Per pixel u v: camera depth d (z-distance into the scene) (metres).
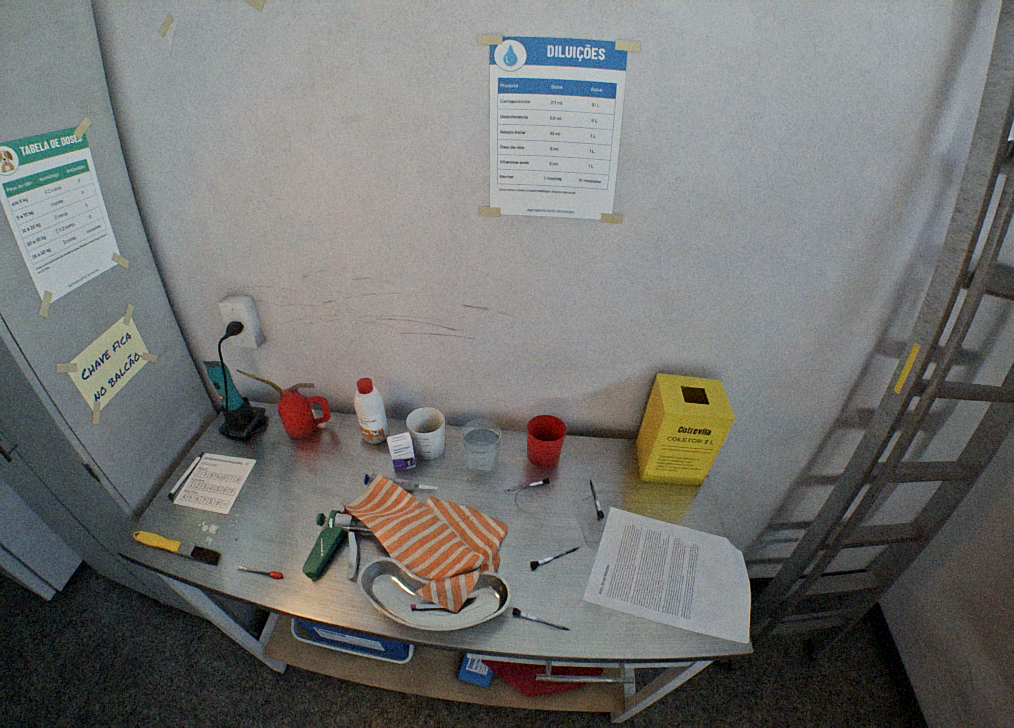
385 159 0.682
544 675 0.611
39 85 0.439
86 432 0.648
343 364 0.956
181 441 0.942
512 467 0.890
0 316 0.456
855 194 0.613
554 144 0.645
